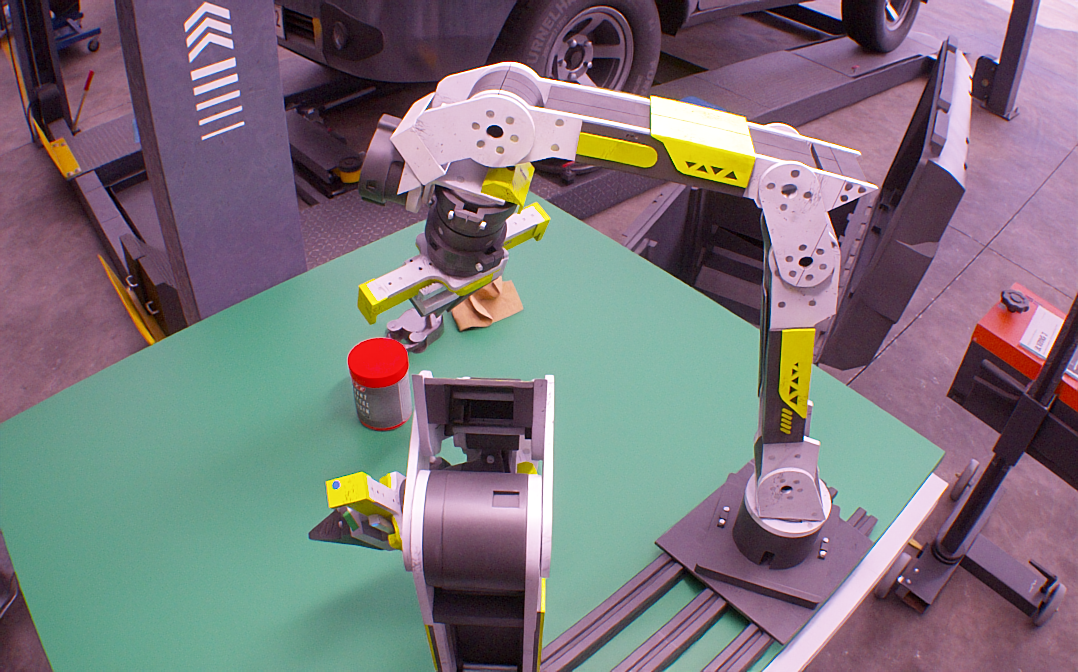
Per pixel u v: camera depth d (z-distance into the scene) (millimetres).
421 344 1120
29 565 787
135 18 952
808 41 5157
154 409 1008
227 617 775
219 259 1280
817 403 1065
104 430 970
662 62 4430
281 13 2634
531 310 1202
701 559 805
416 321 1138
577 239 1357
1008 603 1750
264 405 1027
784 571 792
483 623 388
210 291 1299
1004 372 1492
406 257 1300
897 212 1363
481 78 550
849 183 523
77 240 2928
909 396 2370
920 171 1294
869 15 4219
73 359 2364
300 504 903
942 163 1290
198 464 939
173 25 1002
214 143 1160
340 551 856
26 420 971
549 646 745
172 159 1120
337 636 771
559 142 533
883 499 931
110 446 949
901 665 1639
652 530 897
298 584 817
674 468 971
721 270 2657
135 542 836
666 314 1206
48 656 699
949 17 6466
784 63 4207
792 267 570
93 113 3982
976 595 1780
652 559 865
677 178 536
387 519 624
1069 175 3862
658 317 1200
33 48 3422
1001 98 4387
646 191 3286
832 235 557
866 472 967
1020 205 3475
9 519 835
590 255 1321
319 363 1095
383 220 2720
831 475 963
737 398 1069
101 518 857
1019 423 1462
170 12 986
